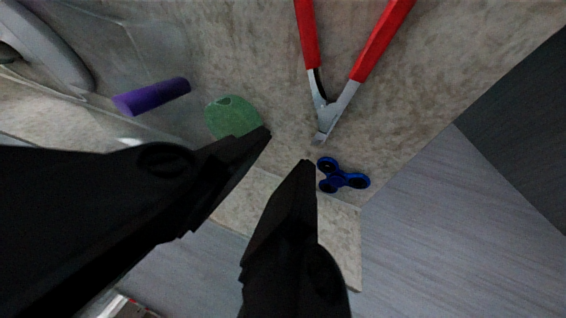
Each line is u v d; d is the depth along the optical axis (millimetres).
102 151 270
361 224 255
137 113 163
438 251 243
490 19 99
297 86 162
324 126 169
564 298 229
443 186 343
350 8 114
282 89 170
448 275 223
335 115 158
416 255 234
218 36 160
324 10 120
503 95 459
